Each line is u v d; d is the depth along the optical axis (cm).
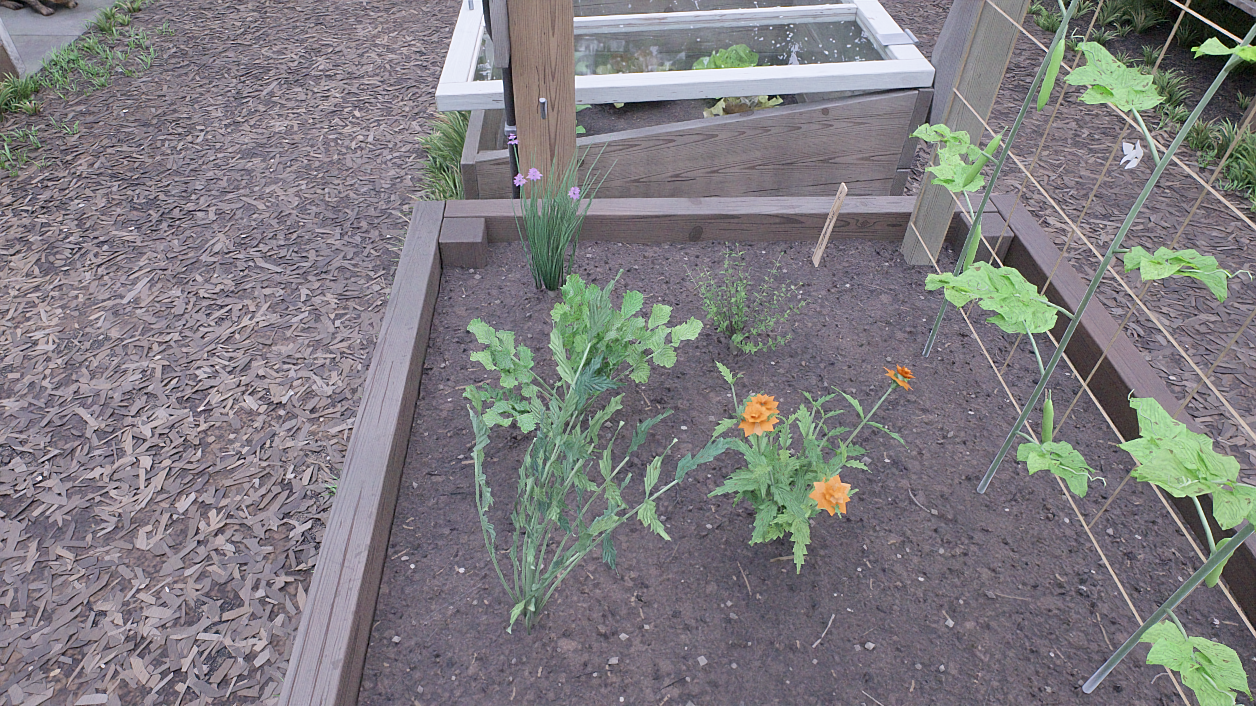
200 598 115.2
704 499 81.4
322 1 299.1
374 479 76.1
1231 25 282.6
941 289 108.5
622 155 143.9
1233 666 51.3
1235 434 143.7
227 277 171.5
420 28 280.5
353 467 77.1
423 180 203.8
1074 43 279.0
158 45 264.0
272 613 113.8
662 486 81.5
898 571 75.7
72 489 129.2
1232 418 146.7
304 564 119.5
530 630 67.2
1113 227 194.2
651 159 144.8
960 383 95.2
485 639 68.7
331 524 72.2
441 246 106.9
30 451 134.6
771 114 140.1
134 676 106.5
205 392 146.4
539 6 106.5
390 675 67.1
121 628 111.3
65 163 206.2
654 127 142.8
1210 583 56.6
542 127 118.4
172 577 117.7
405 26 281.5
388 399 84.0
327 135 220.5
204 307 163.7
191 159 208.6
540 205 113.1
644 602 72.4
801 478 69.2
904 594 73.7
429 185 202.2
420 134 221.8
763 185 149.8
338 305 165.4
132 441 136.7
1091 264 182.8
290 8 292.8
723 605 72.0
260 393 146.1
